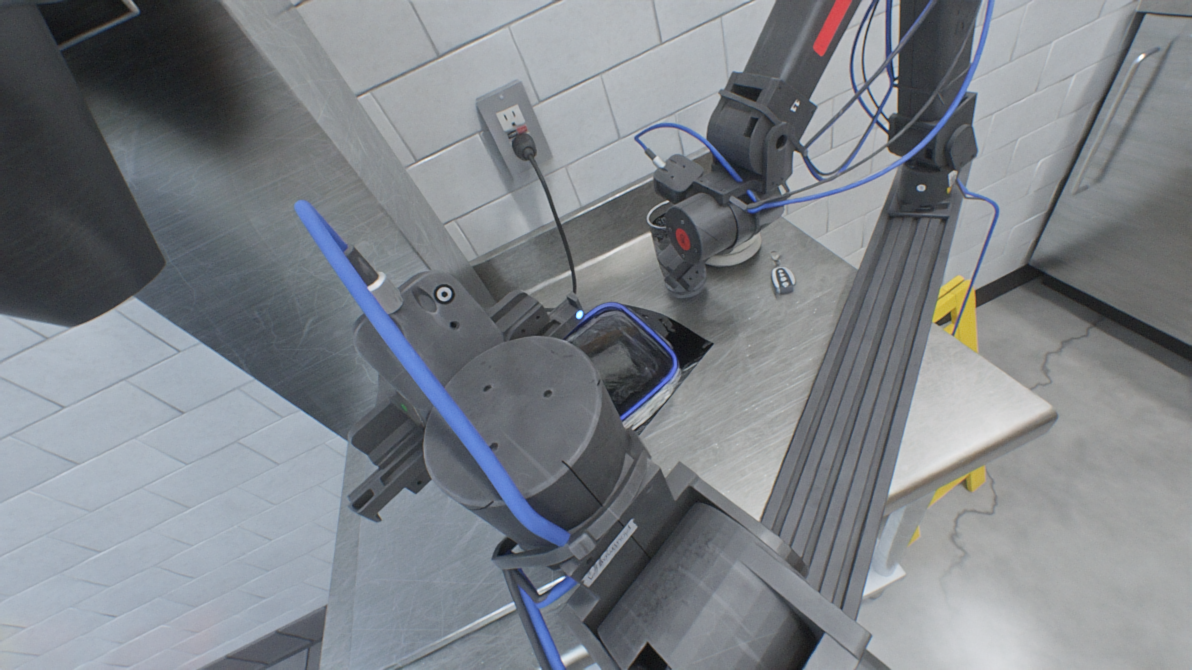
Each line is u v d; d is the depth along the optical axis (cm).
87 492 82.3
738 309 63.7
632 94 69.6
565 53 63.1
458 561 48.3
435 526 52.1
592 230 78.4
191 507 92.5
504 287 79.9
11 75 19.3
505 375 15.4
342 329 50.1
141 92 32.9
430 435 14.6
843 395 47.1
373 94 59.0
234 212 39.6
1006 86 92.9
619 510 14.0
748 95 40.4
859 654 12.7
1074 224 119.2
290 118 36.8
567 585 16.9
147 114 33.8
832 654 12.9
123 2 26.4
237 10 32.9
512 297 26.9
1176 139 93.8
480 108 61.4
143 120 33.9
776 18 37.3
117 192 24.4
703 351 60.5
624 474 15.5
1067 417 117.6
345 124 44.5
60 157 21.3
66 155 21.6
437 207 70.7
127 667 119.7
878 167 95.3
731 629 13.9
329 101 43.1
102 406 73.2
